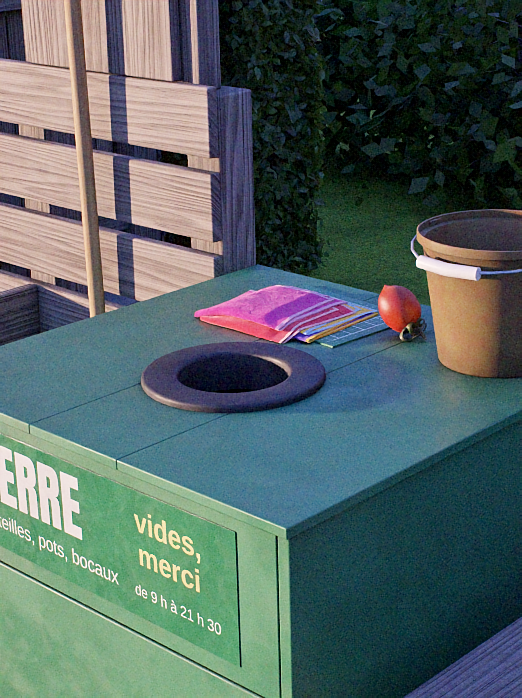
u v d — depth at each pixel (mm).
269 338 2018
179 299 2213
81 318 2651
